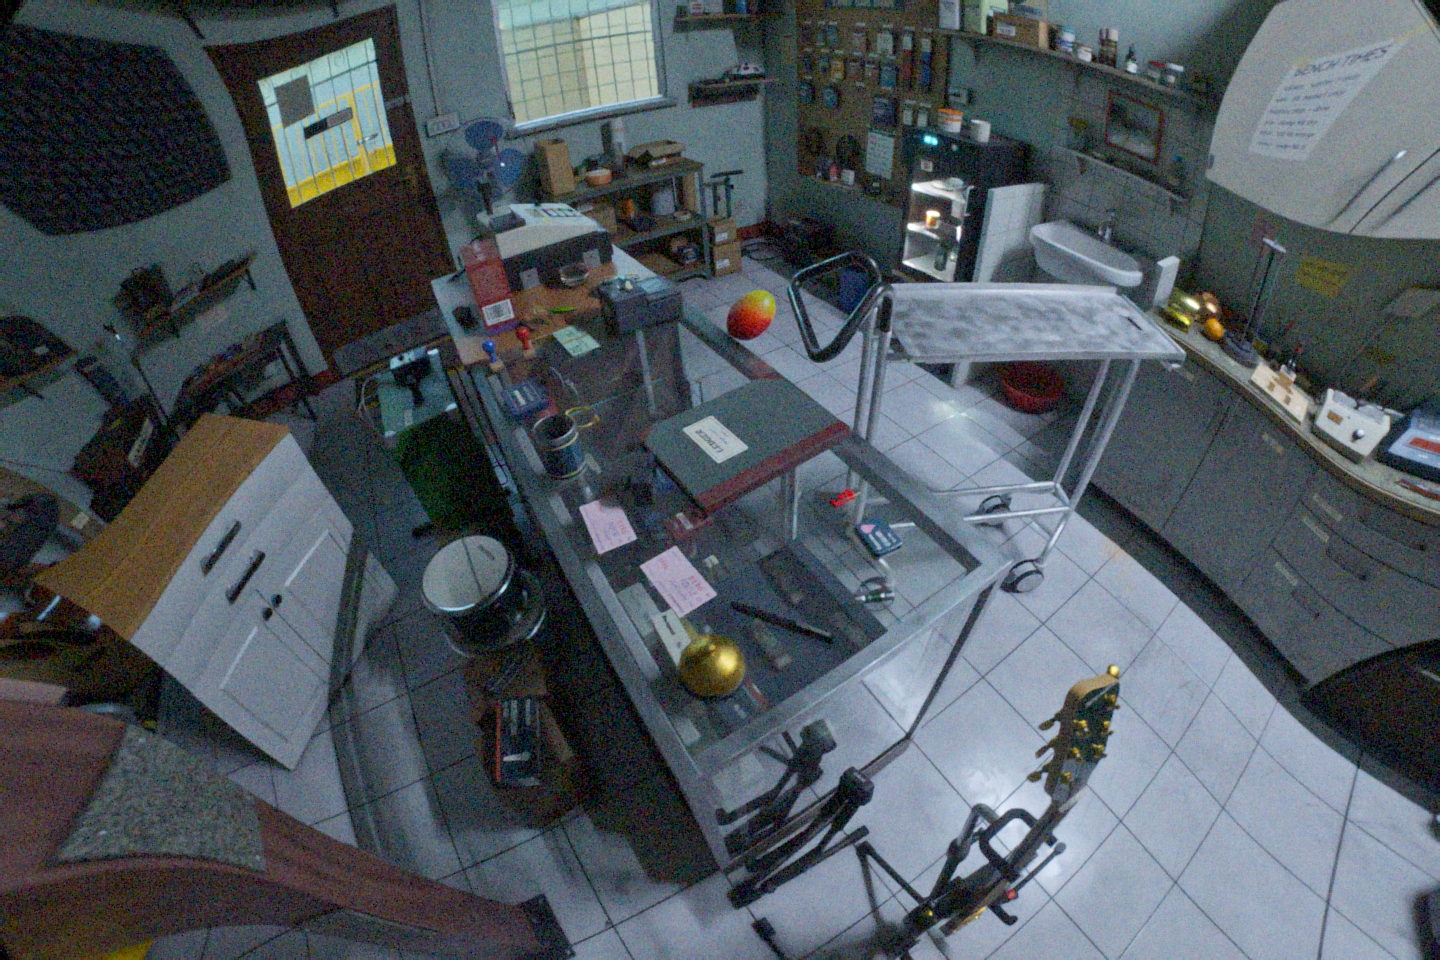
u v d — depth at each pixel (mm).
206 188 1831
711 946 1078
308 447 2539
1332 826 977
